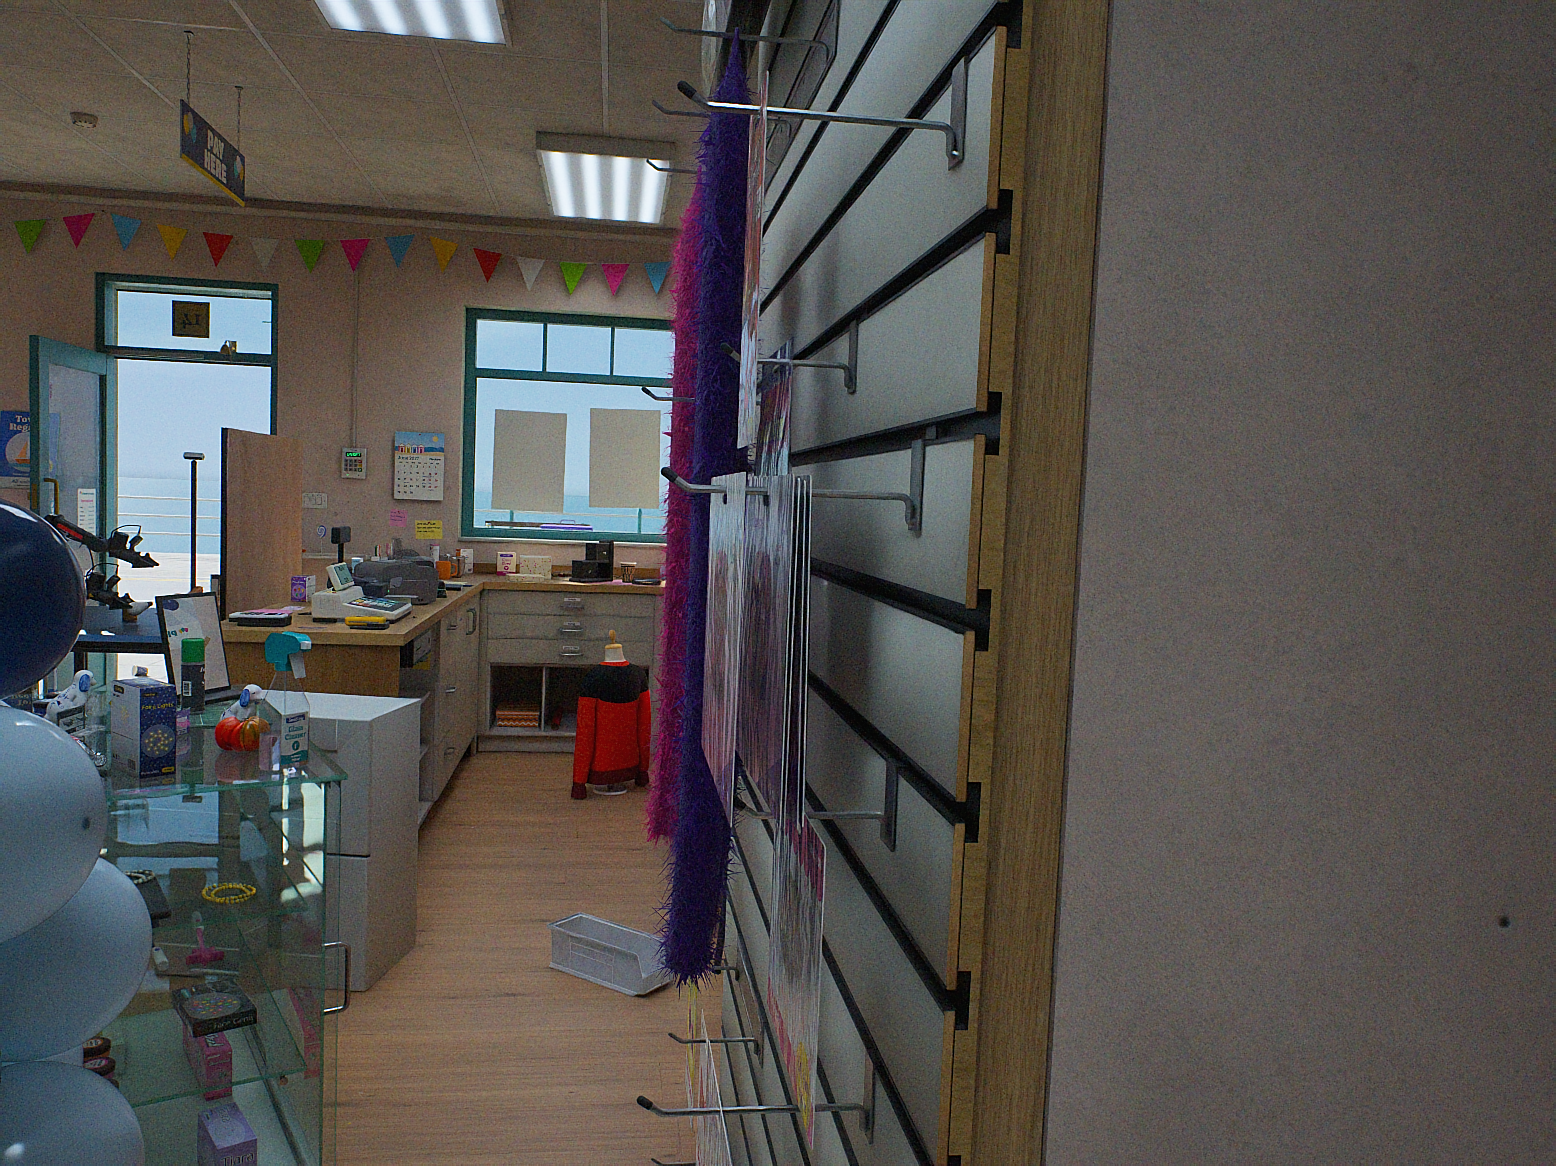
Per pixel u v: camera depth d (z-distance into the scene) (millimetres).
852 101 938
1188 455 622
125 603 5005
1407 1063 667
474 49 4158
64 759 1006
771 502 664
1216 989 647
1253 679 636
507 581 6233
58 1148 1026
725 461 998
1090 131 606
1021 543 618
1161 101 605
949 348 643
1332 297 626
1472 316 638
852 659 873
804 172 1175
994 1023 636
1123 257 609
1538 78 632
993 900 631
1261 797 642
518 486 6959
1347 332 629
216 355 6541
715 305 996
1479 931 667
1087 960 635
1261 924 648
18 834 950
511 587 6182
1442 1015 667
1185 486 623
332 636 3793
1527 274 640
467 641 5697
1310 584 637
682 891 1040
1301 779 645
